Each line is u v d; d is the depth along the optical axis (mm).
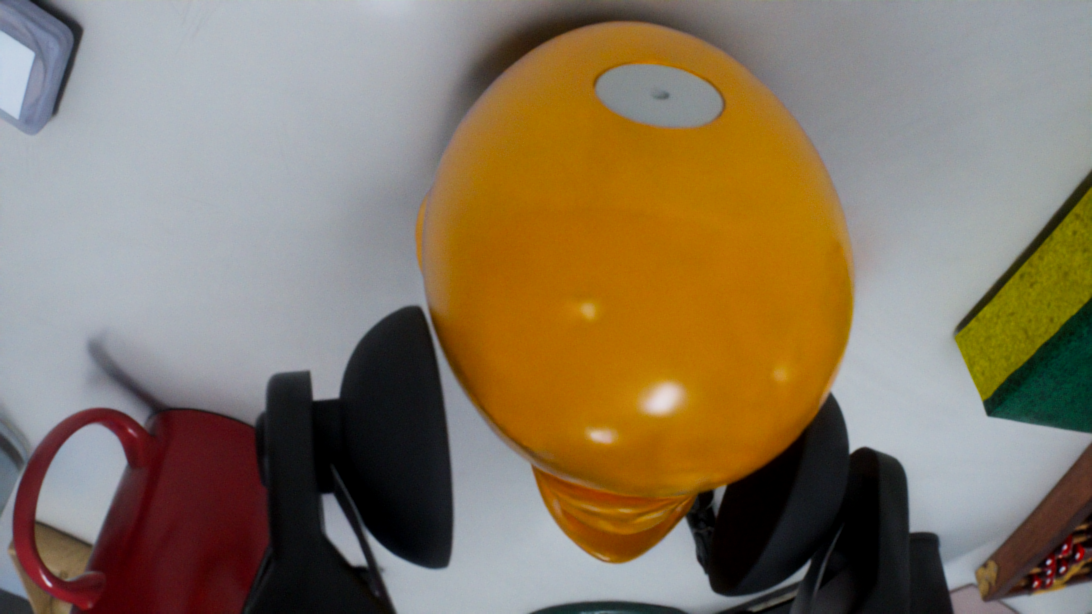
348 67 138
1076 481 244
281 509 75
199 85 141
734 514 122
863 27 123
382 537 89
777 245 76
